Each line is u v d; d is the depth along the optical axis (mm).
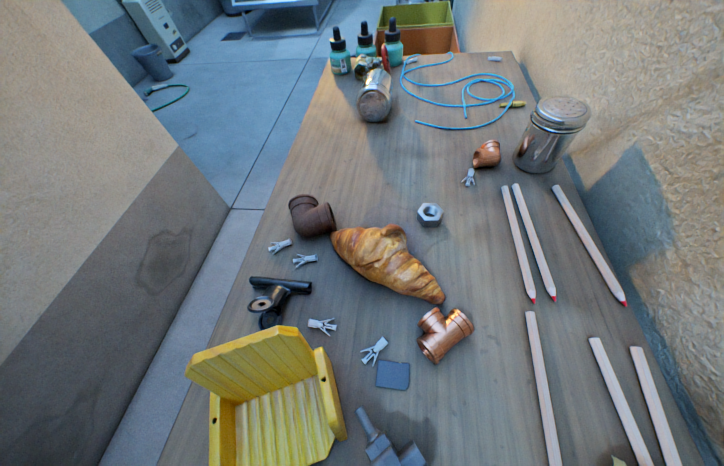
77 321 818
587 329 255
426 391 238
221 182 1673
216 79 2543
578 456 205
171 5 2986
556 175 372
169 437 235
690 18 243
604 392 226
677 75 252
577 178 387
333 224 323
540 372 231
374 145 446
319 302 295
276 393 240
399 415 229
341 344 267
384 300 290
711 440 211
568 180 365
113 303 920
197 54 2956
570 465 202
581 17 397
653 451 203
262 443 221
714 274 215
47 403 756
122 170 928
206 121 2114
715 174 217
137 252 996
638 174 288
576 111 309
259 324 284
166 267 1125
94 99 833
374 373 250
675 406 217
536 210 341
